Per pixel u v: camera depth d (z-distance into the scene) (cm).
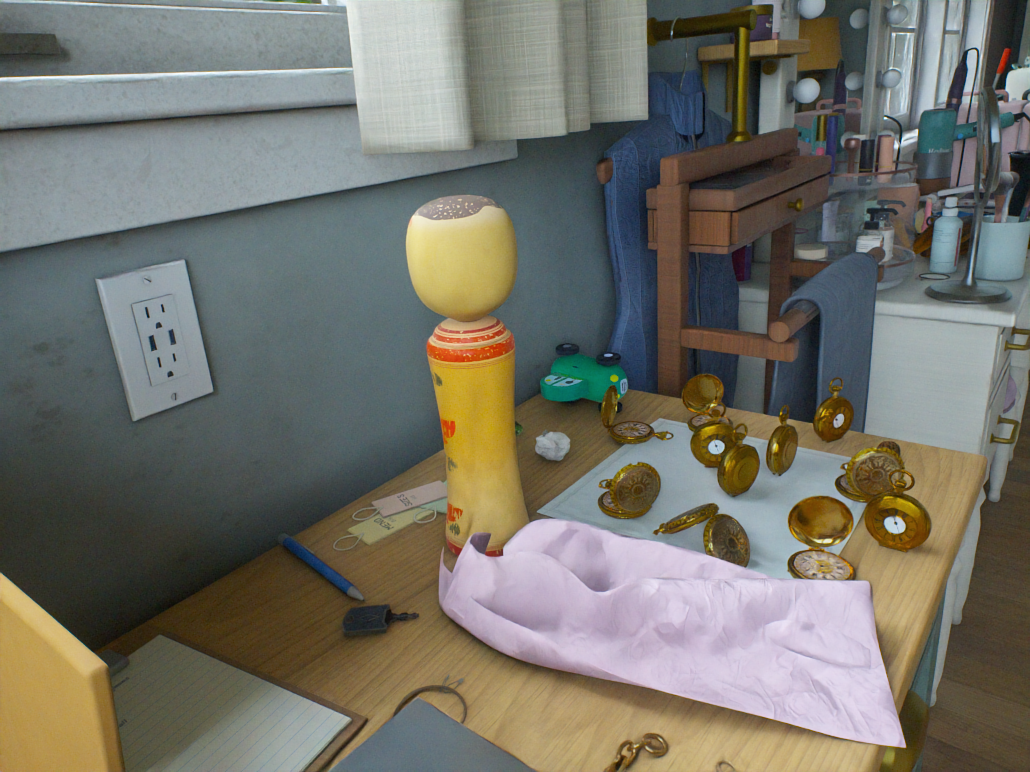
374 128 66.1
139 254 59.1
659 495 73.8
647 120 101.1
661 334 96.9
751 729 46.9
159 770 46.6
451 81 62.9
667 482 76.1
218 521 68.4
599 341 117.2
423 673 53.5
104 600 61.2
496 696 51.0
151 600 64.4
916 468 75.5
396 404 84.1
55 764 15.6
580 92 80.5
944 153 198.4
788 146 117.0
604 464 80.6
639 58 89.0
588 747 46.5
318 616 60.3
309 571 66.3
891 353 125.0
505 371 61.6
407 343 84.0
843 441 82.0
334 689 52.7
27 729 16.4
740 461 70.9
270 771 45.9
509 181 93.8
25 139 50.4
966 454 77.4
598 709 49.3
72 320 56.0
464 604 55.0
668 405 94.4
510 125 76.0
